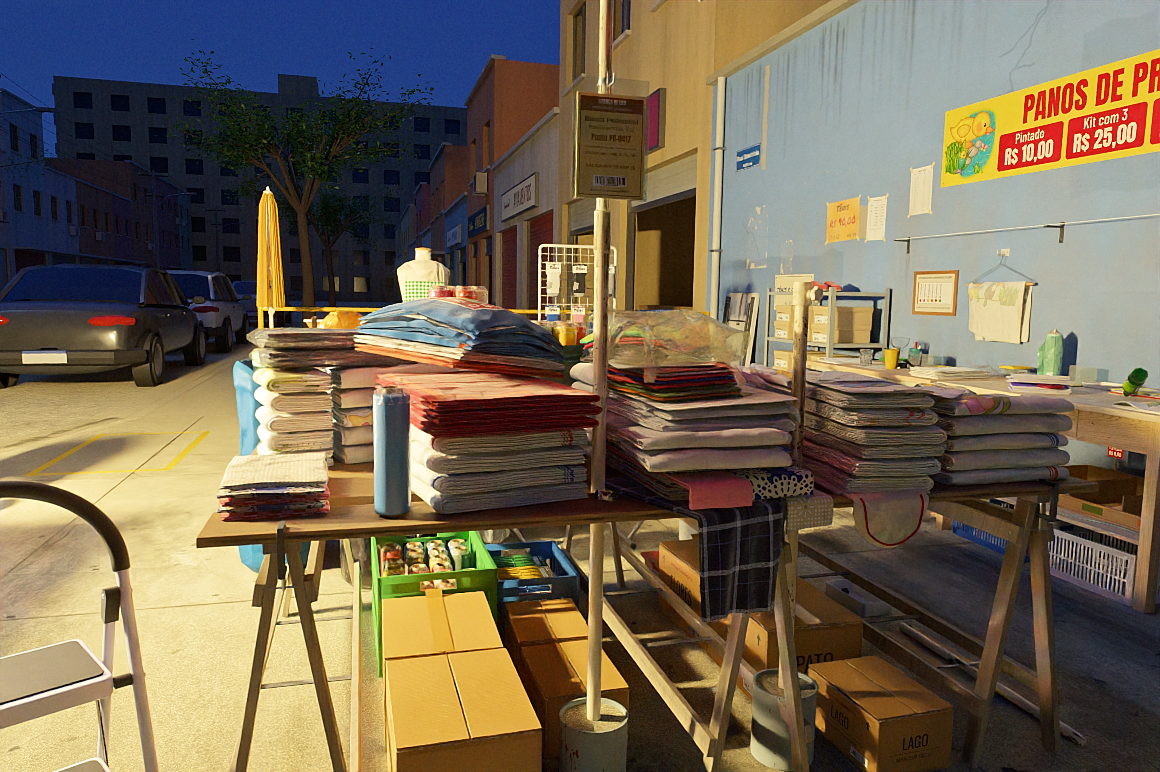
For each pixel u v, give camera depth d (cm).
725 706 178.3
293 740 207.9
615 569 321.5
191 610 290.5
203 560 344.0
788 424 175.2
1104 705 232.9
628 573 336.8
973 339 480.8
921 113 522.2
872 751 194.8
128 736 208.4
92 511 156.2
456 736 165.4
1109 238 392.7
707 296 847.9
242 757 151.3
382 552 285.2
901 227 543.1
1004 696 235.2
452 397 154.7
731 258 791.9
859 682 210.7
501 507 163.1
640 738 211.5
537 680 209.0
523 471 165.9
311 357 199.9
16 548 355.6
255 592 148.6
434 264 537.8
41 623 277.2
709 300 843.2
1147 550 300.6
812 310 575.8
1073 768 201.2
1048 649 201.9
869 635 240.2
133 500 438.8
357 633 229.9
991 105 464.1
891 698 202.5
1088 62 402.6
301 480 157.7
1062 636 280.6
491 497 162.9
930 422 179.5
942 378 416.1
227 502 151.3
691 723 187.5
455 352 169.0
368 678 241.8
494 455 163.3
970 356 483.3
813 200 647.7
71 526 389.5
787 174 686.3
